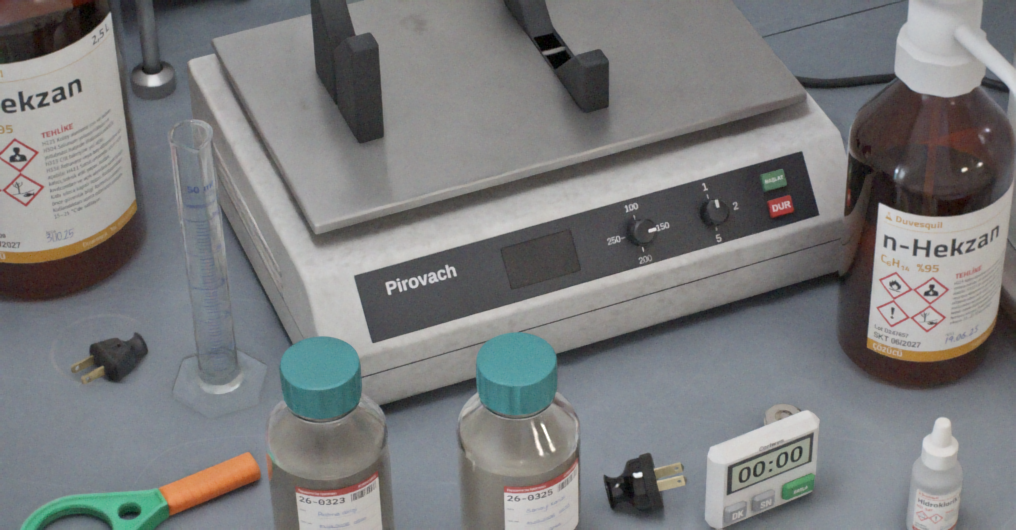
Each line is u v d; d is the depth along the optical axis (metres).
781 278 1.720
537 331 1.665
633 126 1.685
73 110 1.666
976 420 1.644
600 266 1.663
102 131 1.694
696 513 1.591
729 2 1.784
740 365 1.687
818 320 1.717
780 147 1.700
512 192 1.672
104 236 1.738
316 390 1.469
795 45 1.943
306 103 1.712
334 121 1.697
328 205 1.633
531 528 1.520
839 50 1.937
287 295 1.672
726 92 1.709
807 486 1.583
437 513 1.597
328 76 1.705
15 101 1.643
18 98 1.642
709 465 1.548
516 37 1.760
